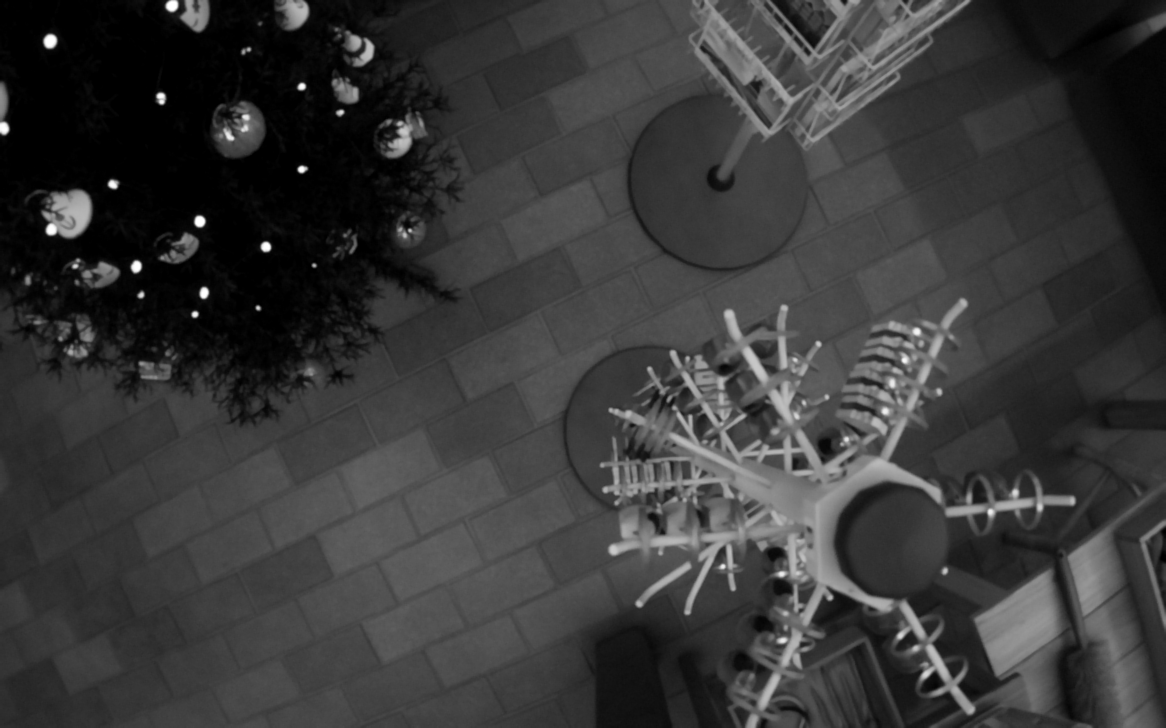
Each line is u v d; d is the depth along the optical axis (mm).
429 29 1798
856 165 1784
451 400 1769
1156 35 1359
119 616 1753
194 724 1744
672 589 1757
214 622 1753
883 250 1778
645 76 1793
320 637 1753
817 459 354
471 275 1777
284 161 1160
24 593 1758
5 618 1752
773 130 1028
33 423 1772
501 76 1792
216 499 1763
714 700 1530
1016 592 1137
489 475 1763
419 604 1754
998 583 1751
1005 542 1745
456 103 1790
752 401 354
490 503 1761
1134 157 1626
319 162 1169
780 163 1768
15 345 1776
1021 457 1761
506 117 1789
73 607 1754
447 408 1768
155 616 1753
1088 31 1537
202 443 1767
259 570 1757
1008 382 1767
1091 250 1776
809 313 1773
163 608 1754
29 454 1767
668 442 750
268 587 1756
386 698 1747
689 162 1765
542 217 1781
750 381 392
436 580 1756
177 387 1774
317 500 1762
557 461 1764
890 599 296
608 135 1787
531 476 1763
